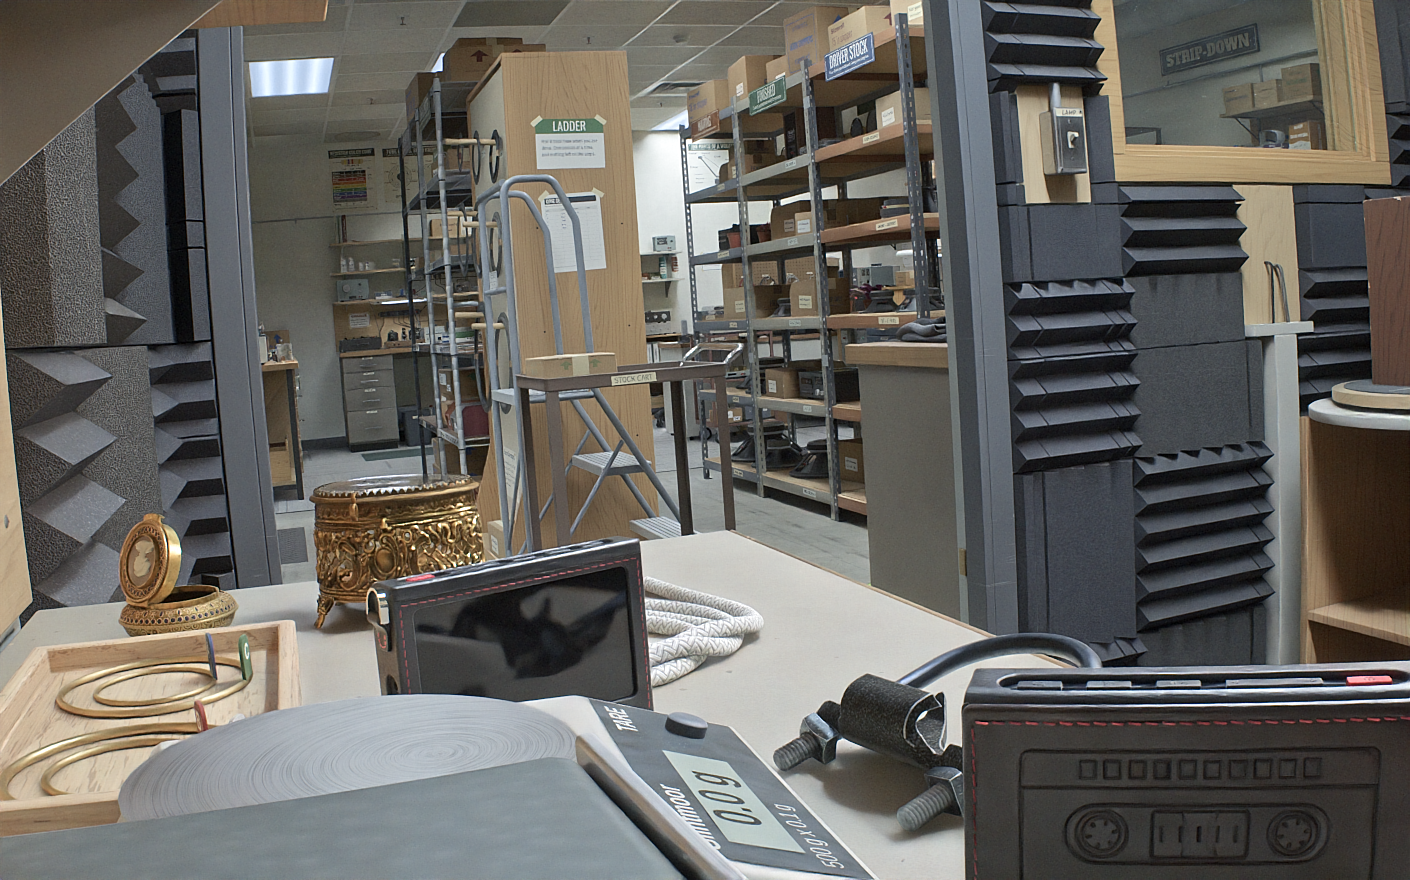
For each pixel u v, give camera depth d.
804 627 0.578
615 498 4.560
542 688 0.434
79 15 0.560
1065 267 1.942
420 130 5.653
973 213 1.910
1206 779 0.235
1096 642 2.026
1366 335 2.176
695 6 7.056
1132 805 0.241
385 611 0.397
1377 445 2.047
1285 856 0.231
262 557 1.587
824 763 0.399
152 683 0.521
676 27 7.573
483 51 5.228
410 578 0.412
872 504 2.465
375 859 0.124
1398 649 2.099
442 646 0.410
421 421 6.674
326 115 9.472
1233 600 2.087
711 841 0.271
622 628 0.456
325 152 10.888
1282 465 2.110
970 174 1.905
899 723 0.359
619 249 4.518
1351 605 2.005
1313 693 0.230
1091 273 1.959
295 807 0.139
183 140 1.493
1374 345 1.932
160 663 0.551
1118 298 1.982
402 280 11.187
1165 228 1.996
